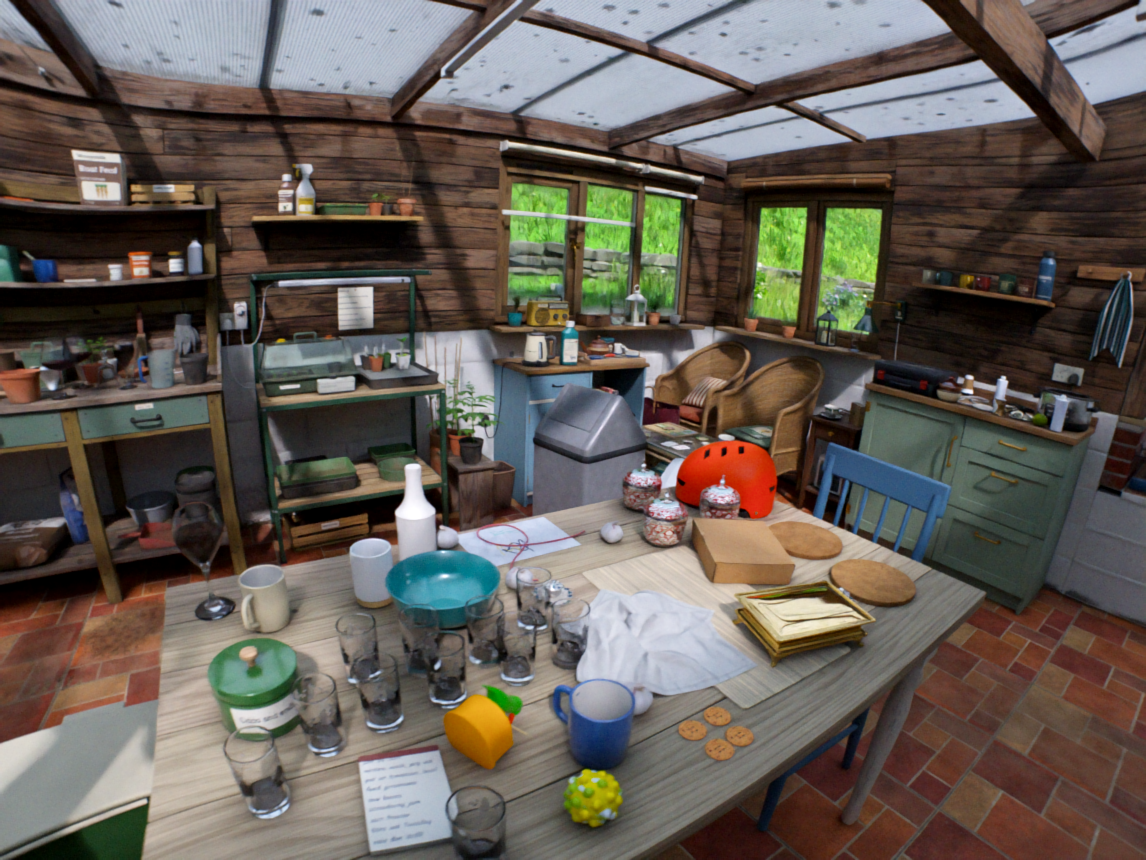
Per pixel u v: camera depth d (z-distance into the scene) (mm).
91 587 2076
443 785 621
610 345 3728
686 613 1011
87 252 2048
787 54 2061
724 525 1291
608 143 3405
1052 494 2148
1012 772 1459
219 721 667
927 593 1113
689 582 1143
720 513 1359
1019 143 2376
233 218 2391
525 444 3248
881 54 1900
